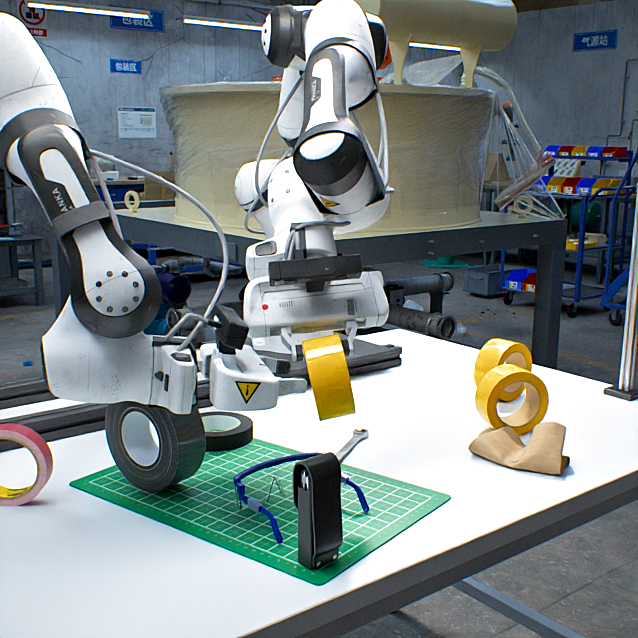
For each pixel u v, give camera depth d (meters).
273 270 1.115
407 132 3.262
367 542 1.028
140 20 8.784
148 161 9.137
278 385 1.028
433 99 3.292
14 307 6.209
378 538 1.039
